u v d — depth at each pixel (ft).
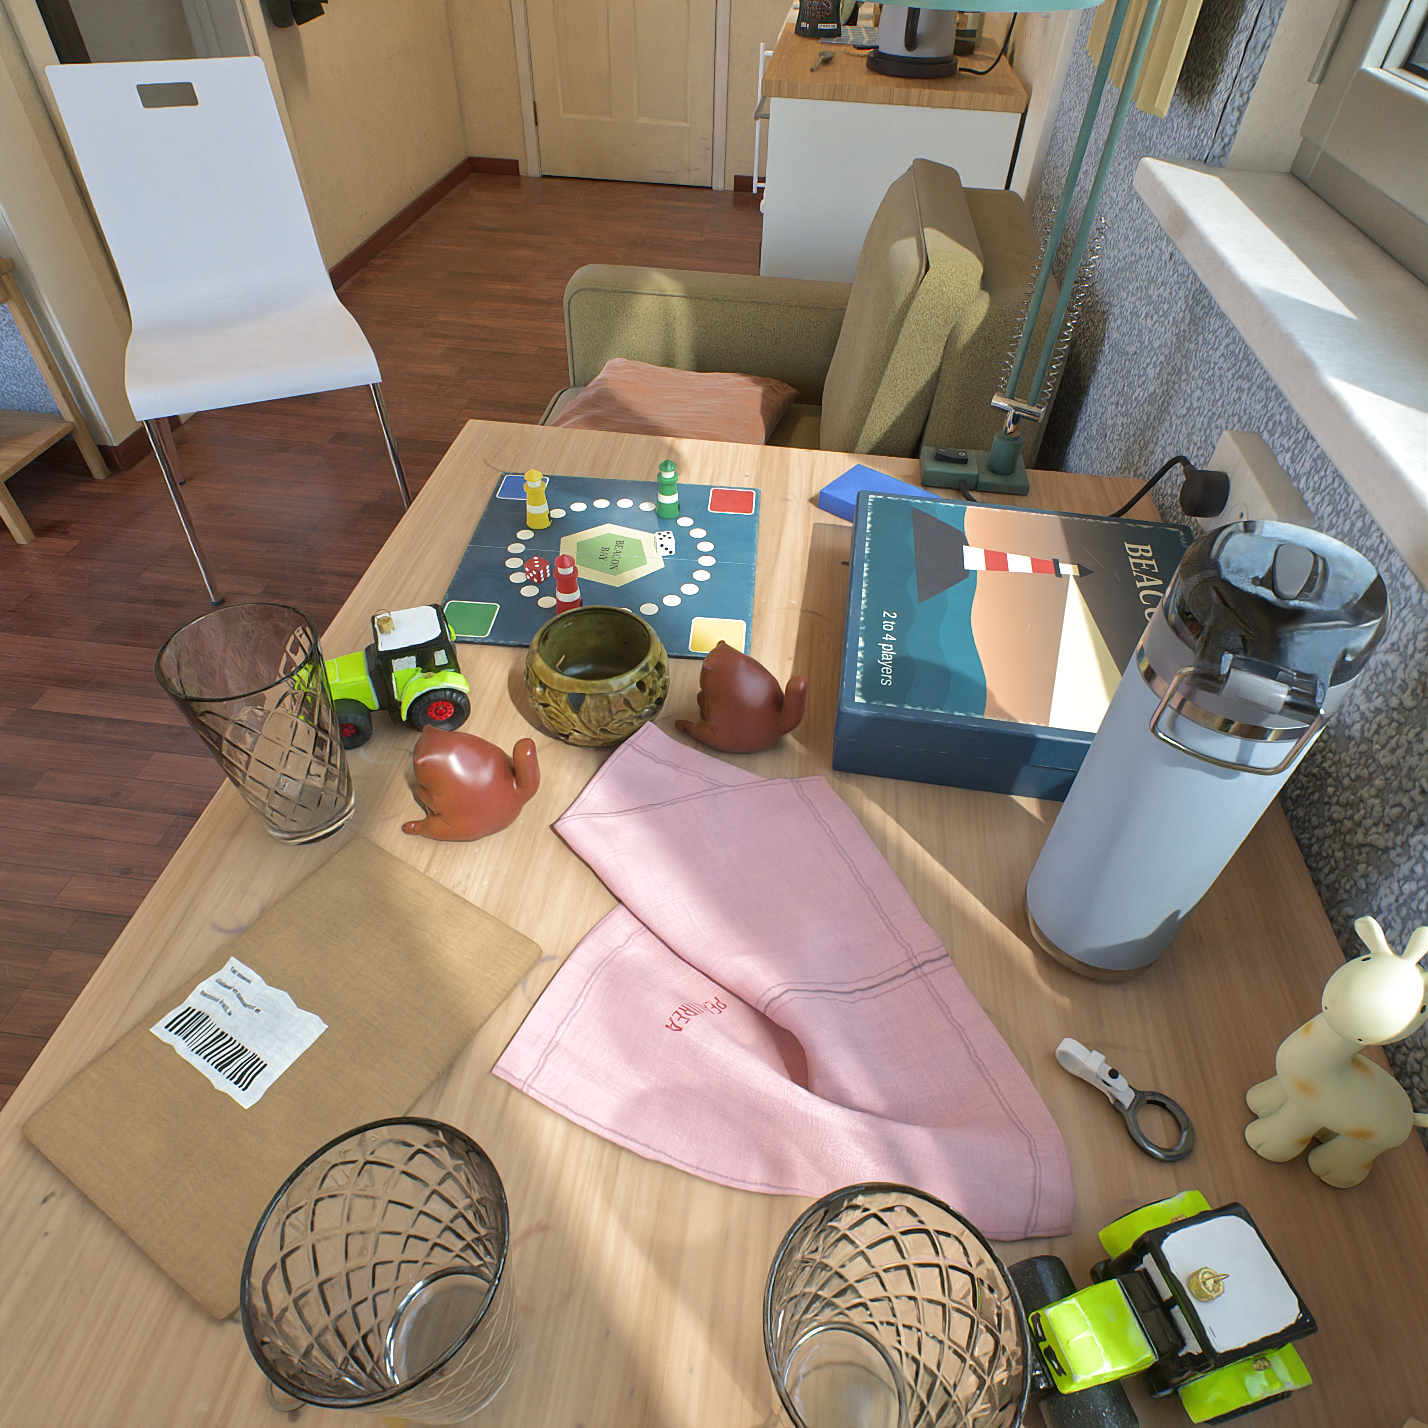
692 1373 1.225
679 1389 1.212
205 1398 1.189
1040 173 5.189
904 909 1.750
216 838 1.828
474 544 2.564
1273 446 2.307
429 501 2.739
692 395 5.057
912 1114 1.451
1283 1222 1.384
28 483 7.230
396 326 9.638
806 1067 1.520
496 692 2.157
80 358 6.805
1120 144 3.817
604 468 2.911
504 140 13.471
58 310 6.561
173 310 6.138
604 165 13.551
